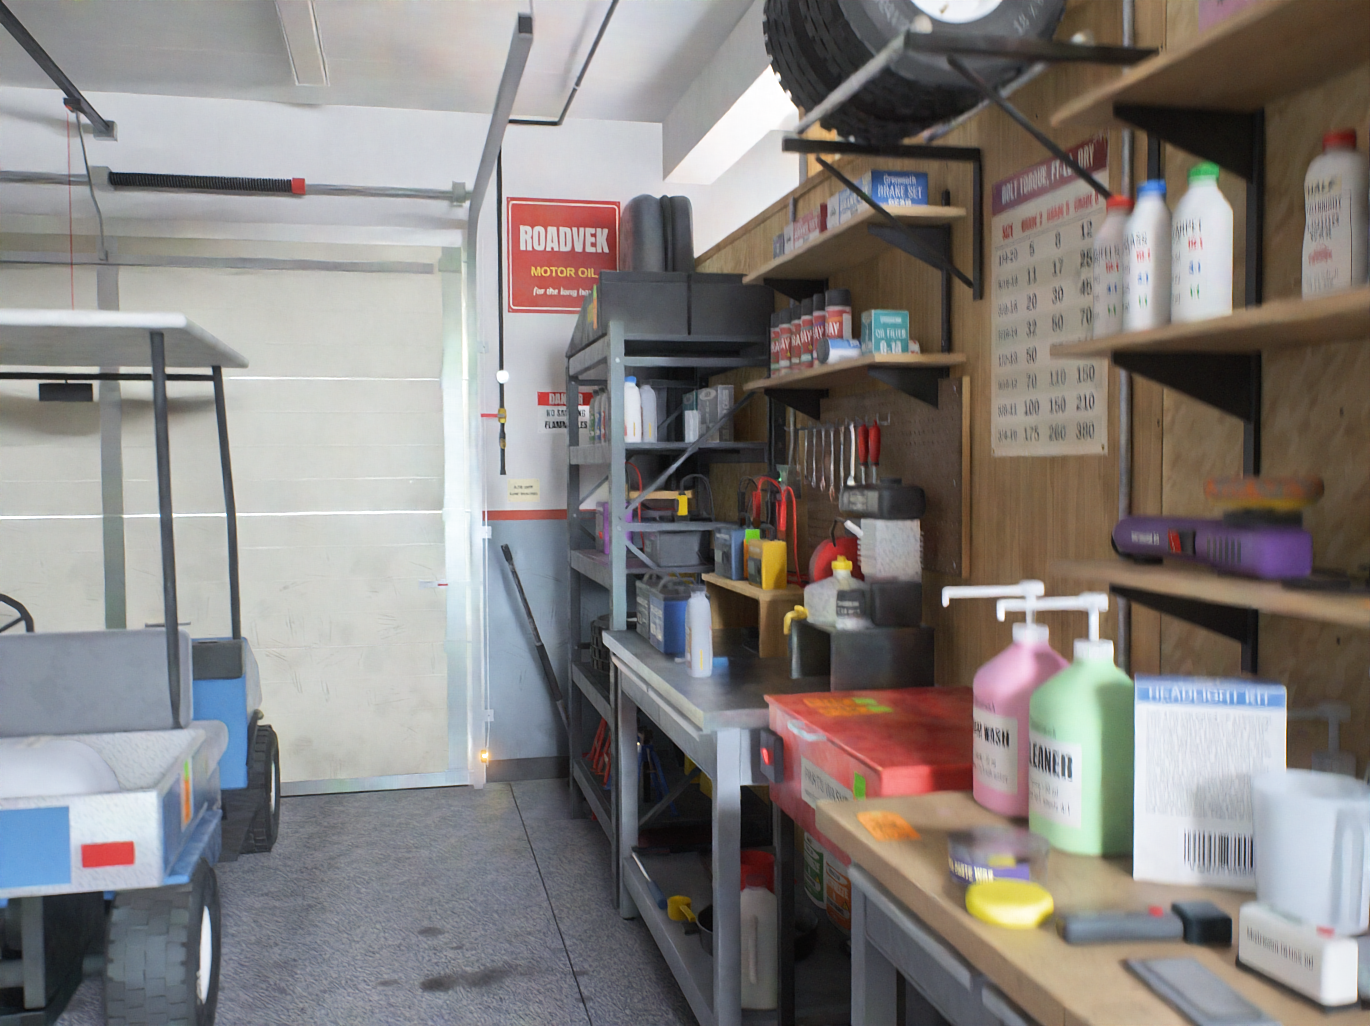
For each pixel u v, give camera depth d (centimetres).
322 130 523.9
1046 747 158.8
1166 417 201.3
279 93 507.8
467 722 540.8
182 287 508.4
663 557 405.9
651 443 397.4
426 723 536.9
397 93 508.8
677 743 301.2
